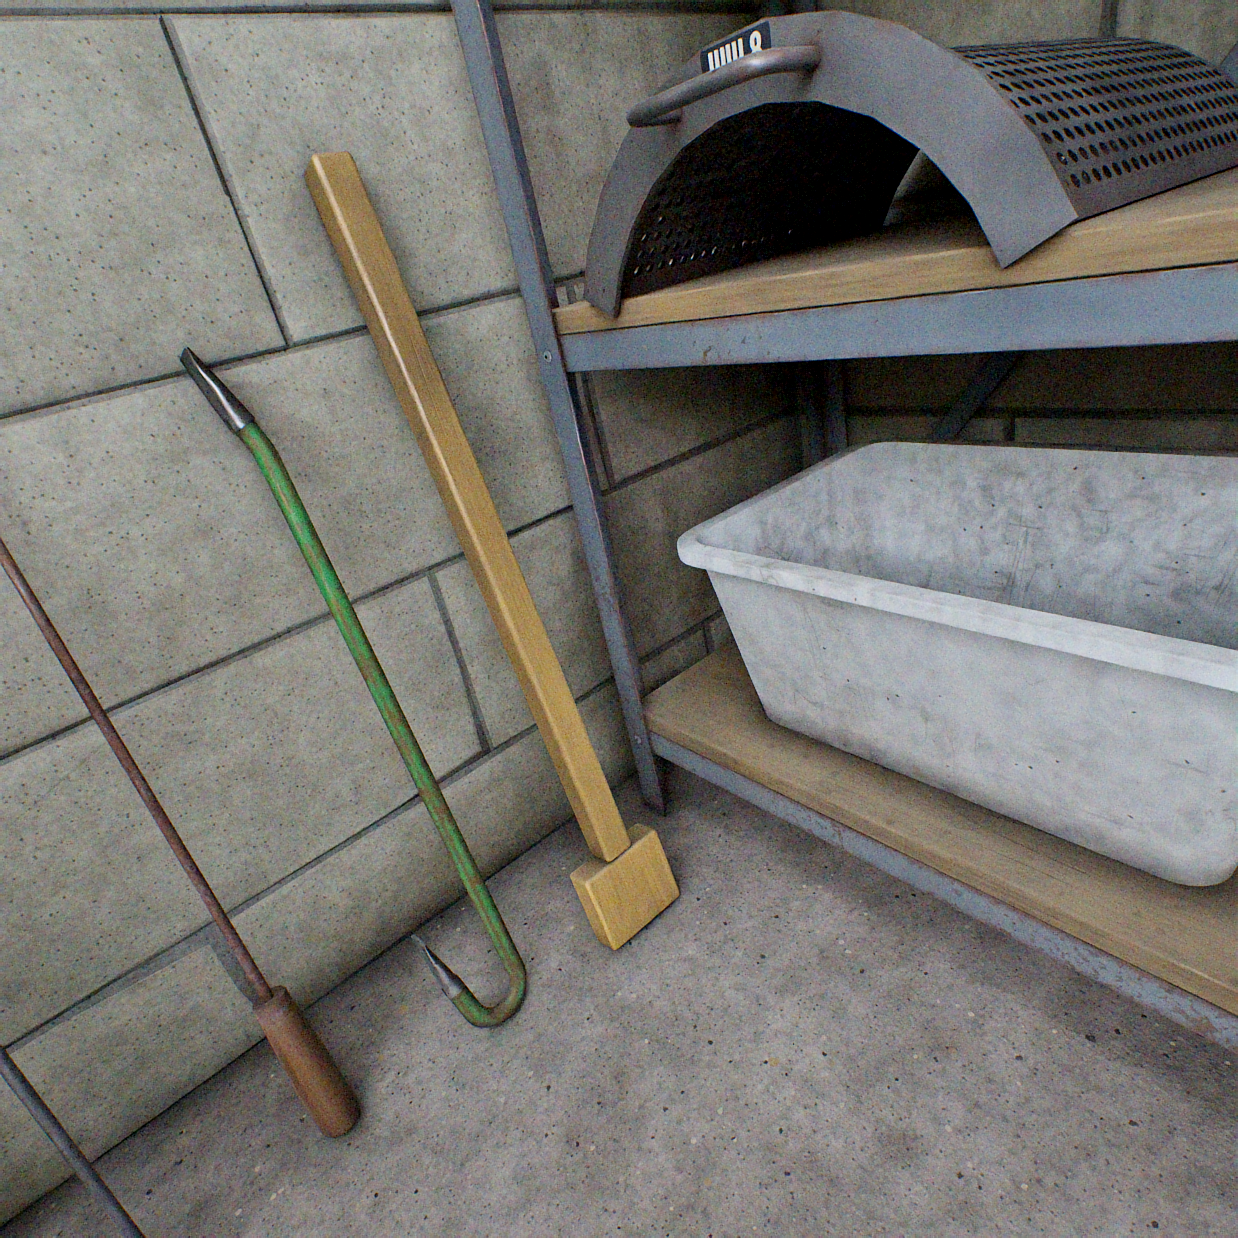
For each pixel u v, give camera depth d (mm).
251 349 574
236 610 609
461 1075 641
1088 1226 465
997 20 644
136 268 518
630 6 711
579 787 684
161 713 591
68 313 501
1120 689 447
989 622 468
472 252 665
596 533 723
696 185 553
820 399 931
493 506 629
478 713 784
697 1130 562
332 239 574
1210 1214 458
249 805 651
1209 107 486
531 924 773
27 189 475
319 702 670
